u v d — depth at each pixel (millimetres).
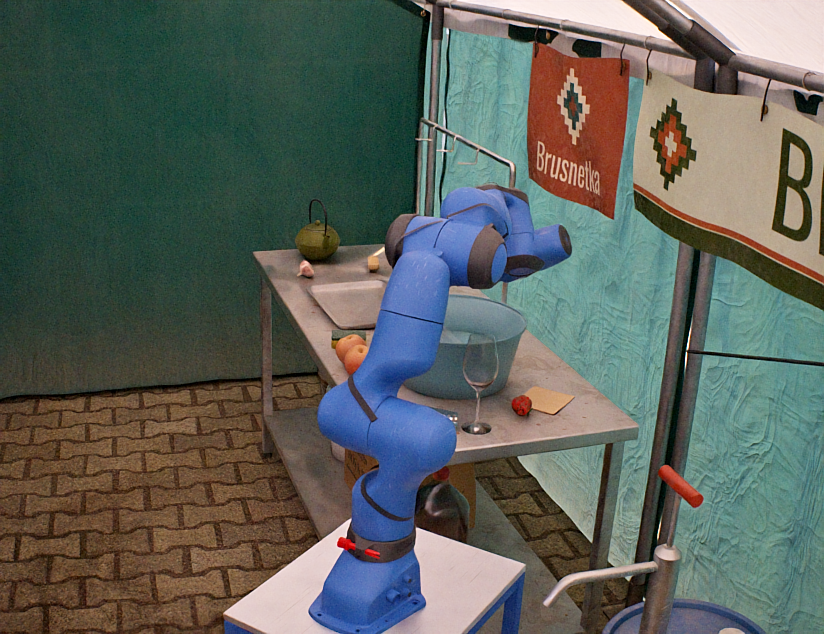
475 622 1794
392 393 1764
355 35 4166
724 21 2184
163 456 3853
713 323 2634
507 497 3694
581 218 3303
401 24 4204
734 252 2373
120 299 4225
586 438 2405
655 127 2656
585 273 3293
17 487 3547
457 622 1776
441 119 4388
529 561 2977
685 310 2663
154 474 3718
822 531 2234
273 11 4010
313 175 4317
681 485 1707
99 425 4069
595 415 2490
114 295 4211
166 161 4083
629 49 2845
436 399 2544
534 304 3689
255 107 4133
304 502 3250
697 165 2471
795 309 2289
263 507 3547
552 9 3120
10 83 3781
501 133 3804
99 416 4141
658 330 2859
